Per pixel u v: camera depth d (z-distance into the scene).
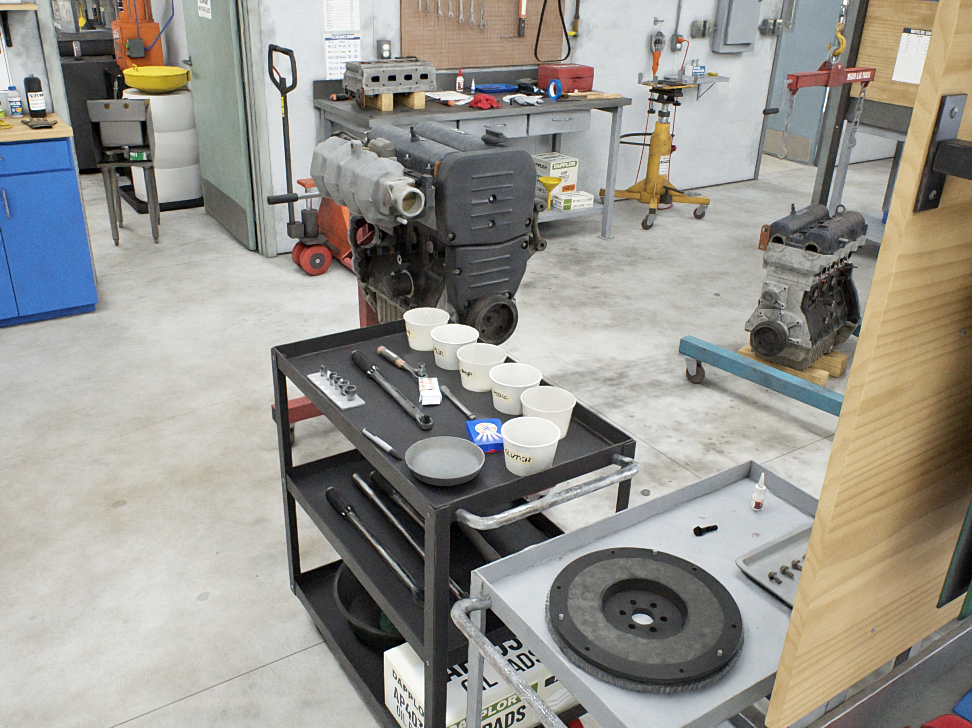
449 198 2.295
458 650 1.678
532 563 1.519
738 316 4.606
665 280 5.067
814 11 7.560
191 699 2.188
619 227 5.993
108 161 5.104
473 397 1.947
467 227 2.363
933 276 0.753
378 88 4.640
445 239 2.356
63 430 3.335
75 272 4.199
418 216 2.393
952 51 0.642
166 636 2.380
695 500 1.718
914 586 1.005
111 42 6.837
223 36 4.850
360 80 4.598
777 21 6.742
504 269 2.489
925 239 0.722
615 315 4.561
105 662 2.288
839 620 0.924
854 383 0.768
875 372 0.762
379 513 2.122
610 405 3.666
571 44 5.819
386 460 1.628
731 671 1.313
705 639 1.327
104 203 6.103
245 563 2.668
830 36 7.477
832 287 3.848
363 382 1.995
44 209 4.016
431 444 1.715
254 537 2.784
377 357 2.116
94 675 2.247
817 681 0.954
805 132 7.893
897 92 4.959
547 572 1.506
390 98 4.661
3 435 3.288
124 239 5.410
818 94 7.696
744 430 3.512
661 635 1.359
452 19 5.244
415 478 1.647
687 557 1.556
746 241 5.803
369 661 2.146
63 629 2.390
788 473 3.233
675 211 6.406
